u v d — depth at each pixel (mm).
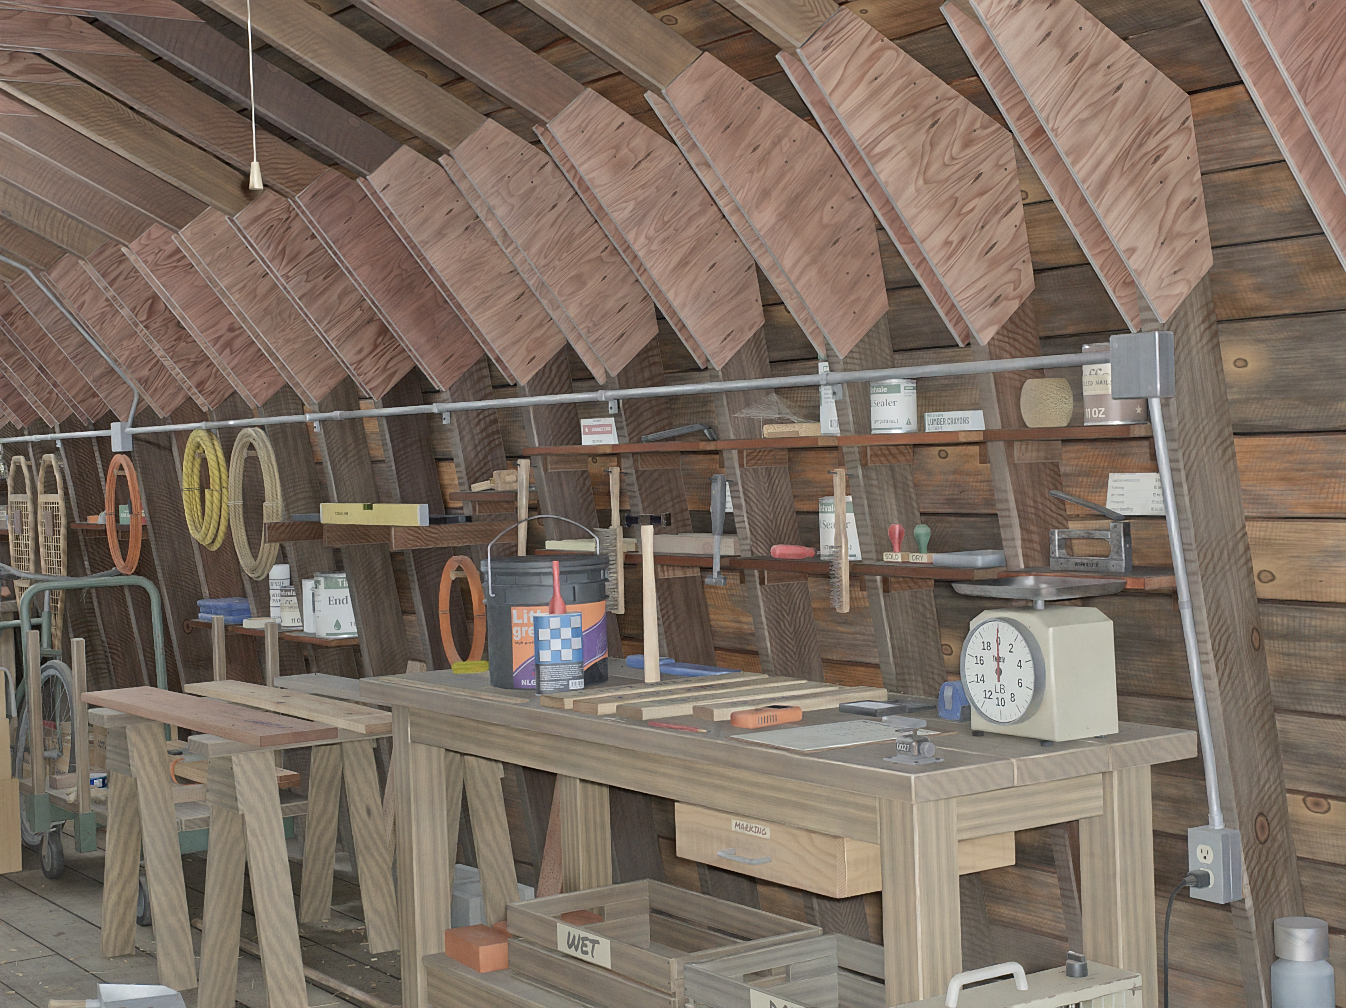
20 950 5660
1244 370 3296
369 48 4244
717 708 3661
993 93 3104
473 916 5210
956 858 3123
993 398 3595
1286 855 3411
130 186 5620
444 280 4790
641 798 5114
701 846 3552
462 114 4367
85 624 8421
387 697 4452
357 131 4673
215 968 4924
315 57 4175
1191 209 3264
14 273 7051
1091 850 3367
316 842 5811
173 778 6326
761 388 4098
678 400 4642
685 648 4695
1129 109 3184
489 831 4969
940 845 3105
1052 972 3037
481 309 4842
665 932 4407
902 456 3968
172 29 4427
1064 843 3698
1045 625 3229
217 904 4880
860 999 3857
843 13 3383
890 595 3985
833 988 3903
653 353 4644
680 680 4118
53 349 7522
